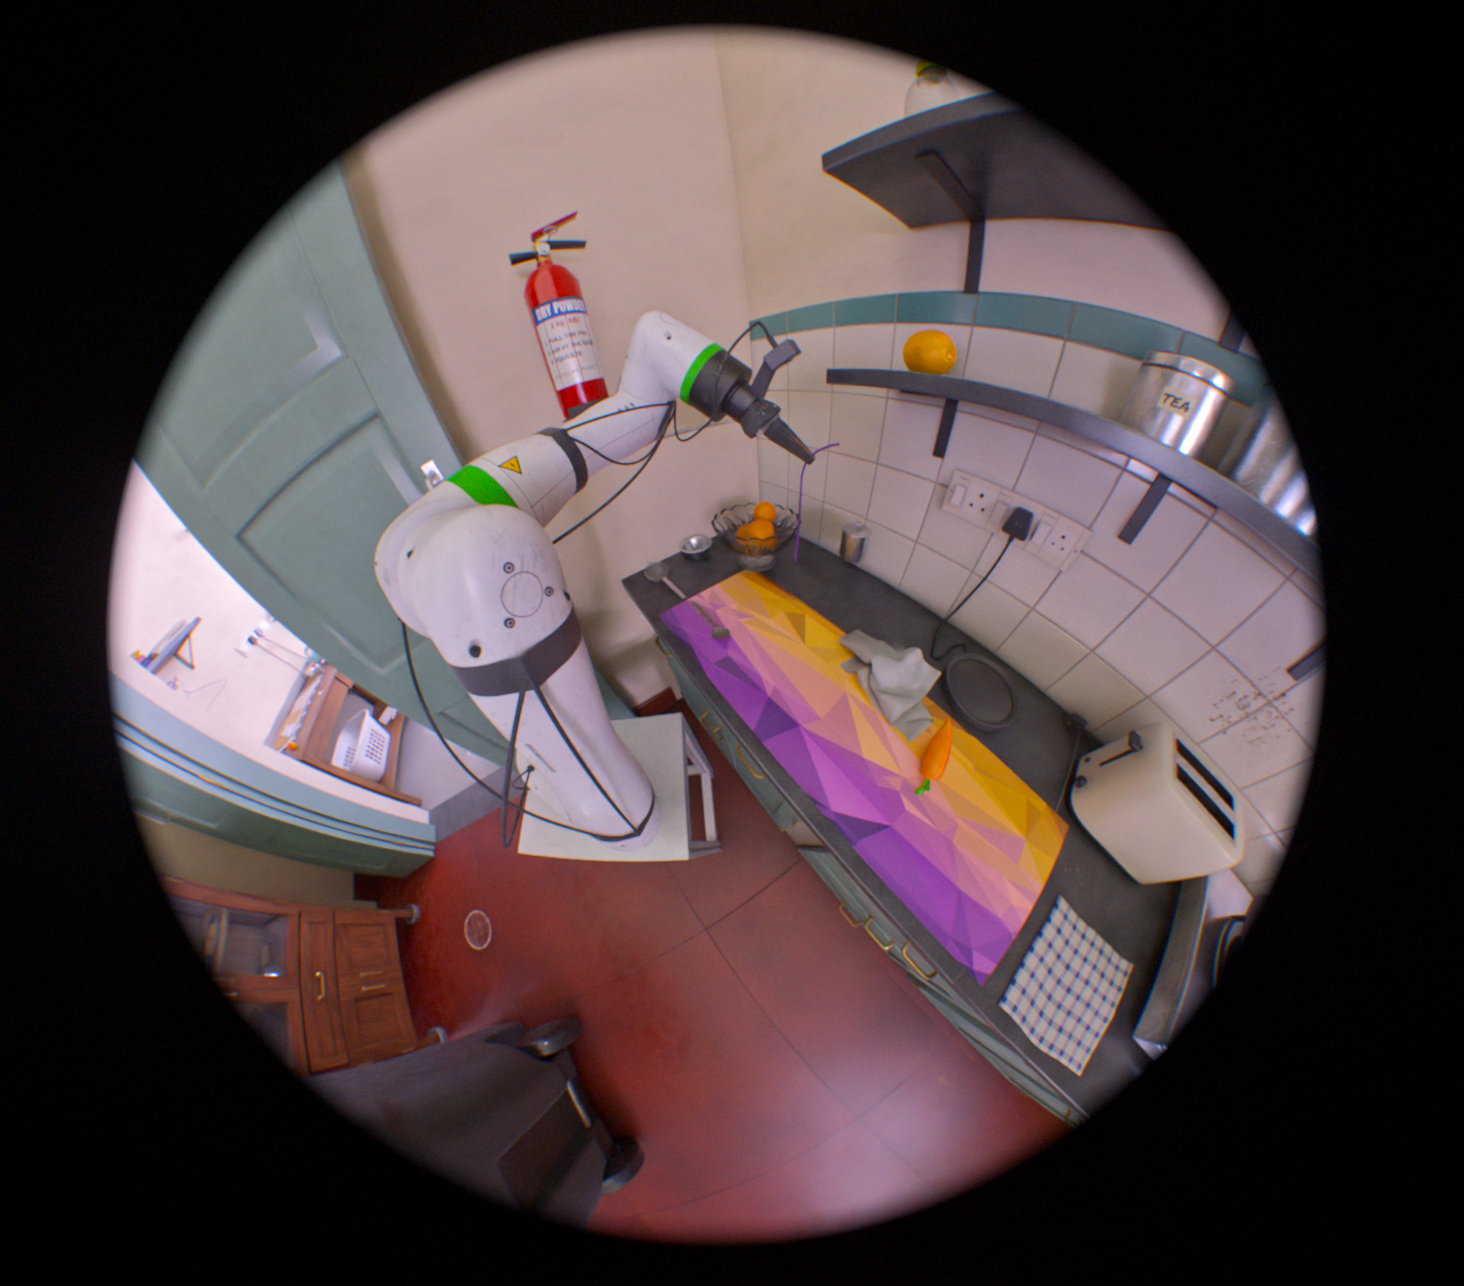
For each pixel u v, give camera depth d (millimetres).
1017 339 186
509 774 153
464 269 194
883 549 653
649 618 717
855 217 202
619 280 348
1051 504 280
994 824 293
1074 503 246
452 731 680
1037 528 312
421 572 105
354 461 234
